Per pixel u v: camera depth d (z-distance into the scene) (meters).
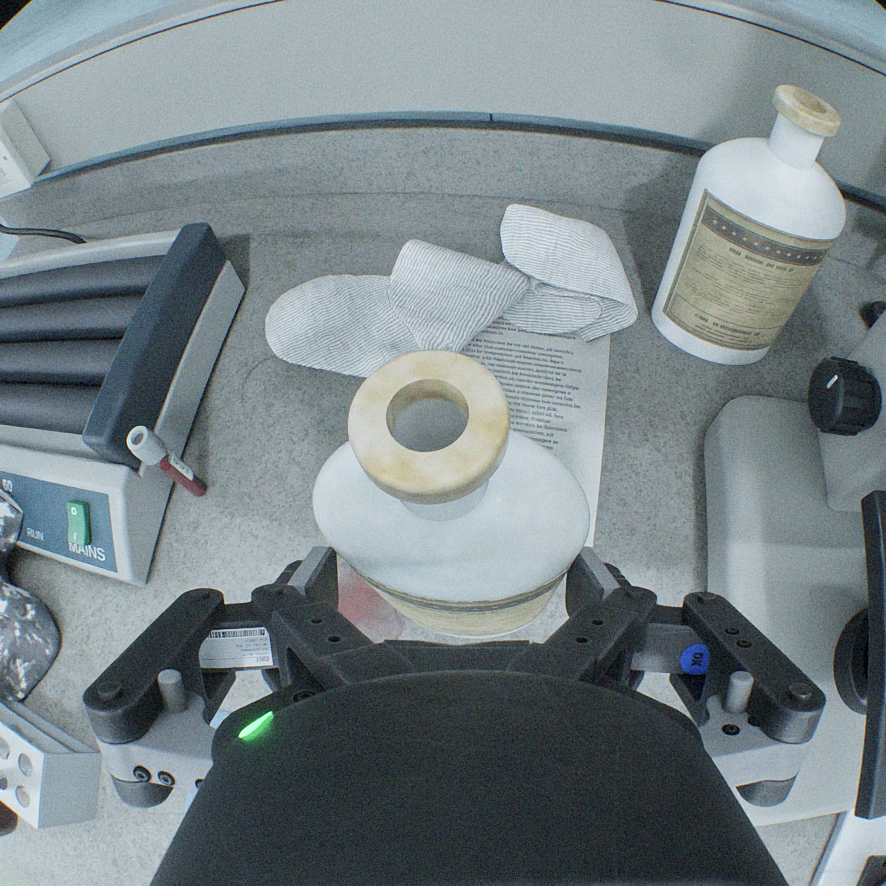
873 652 0.150
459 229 0.405
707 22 0.207
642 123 0.291
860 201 0.320
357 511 0.157
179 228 0.440
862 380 0.200
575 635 0.104
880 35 0.187
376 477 0.117
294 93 0.301
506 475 0.154
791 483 0.263
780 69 0.219
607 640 0.101
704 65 0.236
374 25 0.249
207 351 0.351
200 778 0.079
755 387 0.338
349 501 0.159
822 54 0.196
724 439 0.279
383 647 0.094
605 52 0.247
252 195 0.439
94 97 0.285
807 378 0.338
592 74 0.264
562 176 0.384
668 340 0.355
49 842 0.241
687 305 0.312
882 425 0.201
